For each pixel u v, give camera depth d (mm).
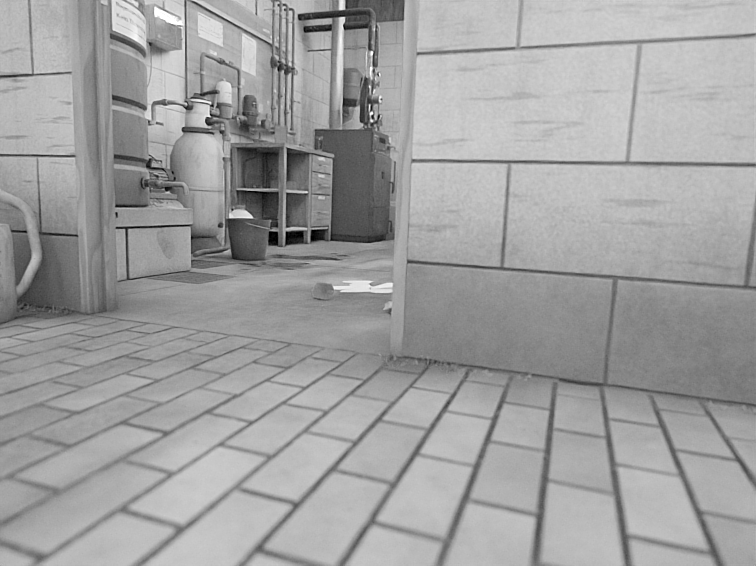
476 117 1245
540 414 1043
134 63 2396
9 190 1782
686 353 1158
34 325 1562
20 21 1674
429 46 1261
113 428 907
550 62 1177
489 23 1210
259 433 906
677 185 1126
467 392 1150
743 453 903
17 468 760
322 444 872
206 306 1929
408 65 1283
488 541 637
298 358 1345
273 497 717
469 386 1189
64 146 1677
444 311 1329
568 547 631
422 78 1276
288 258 3626
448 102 1262
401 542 629
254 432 909
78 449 823
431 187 1302
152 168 3310
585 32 1148
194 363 1269
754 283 1099
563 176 1199
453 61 1247
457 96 1253
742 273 1105
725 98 1076
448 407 1065
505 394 1153
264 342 1482
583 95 1163
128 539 613
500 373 1290
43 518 647
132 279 2470
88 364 1227
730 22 1060
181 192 3584
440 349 1344
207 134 3650
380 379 1214
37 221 1756
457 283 1309
